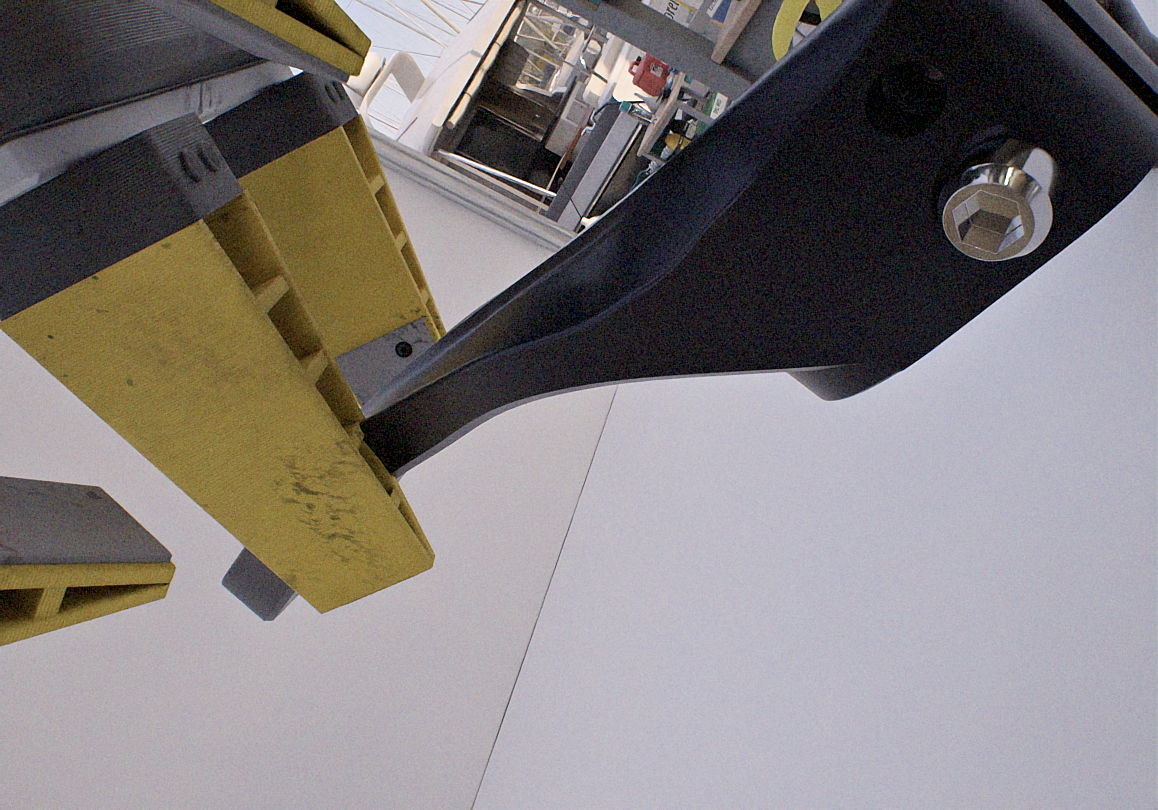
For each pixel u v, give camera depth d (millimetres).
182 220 127
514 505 878
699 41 1718
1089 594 263
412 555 163
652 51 1724
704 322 105
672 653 518
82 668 702
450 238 988
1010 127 85
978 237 87
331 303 215
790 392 534
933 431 376
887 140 88
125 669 711
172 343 136
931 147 87
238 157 203
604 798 513
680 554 578
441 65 9968
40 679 689
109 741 687
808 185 92
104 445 777
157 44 130
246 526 156
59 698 688
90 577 108
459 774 758
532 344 118
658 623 559
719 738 424
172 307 133
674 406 743
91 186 125
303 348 152
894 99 91
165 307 133
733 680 437
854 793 318
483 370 125
